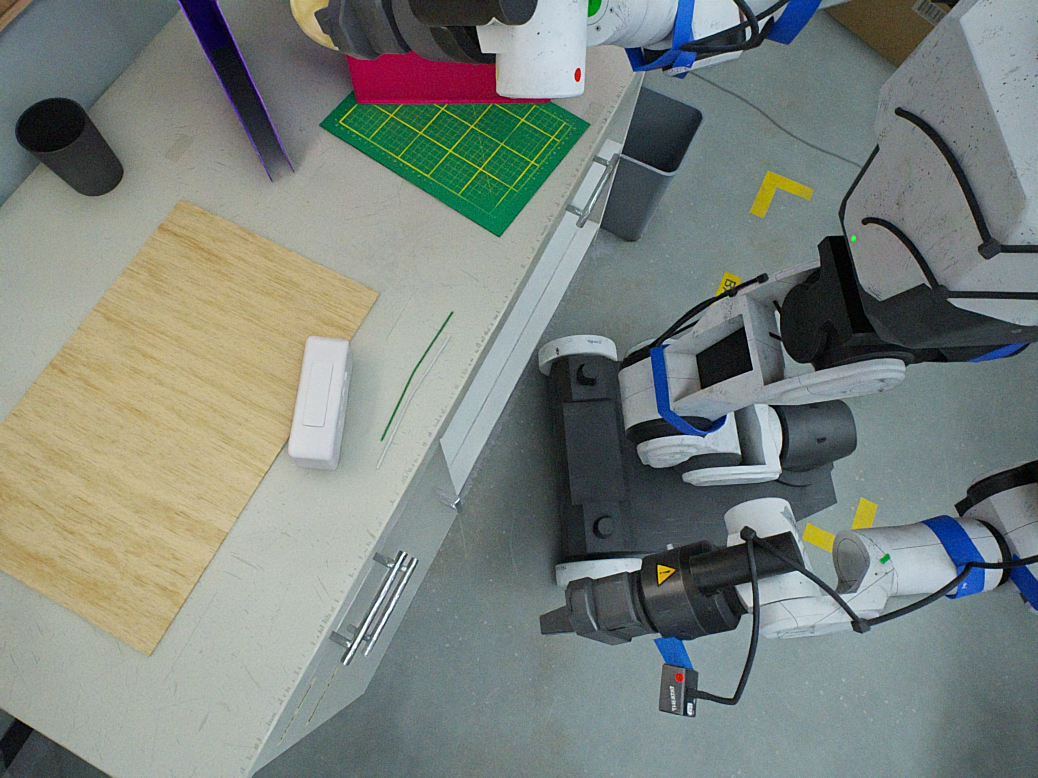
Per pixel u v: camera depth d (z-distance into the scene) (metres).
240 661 0.658
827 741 1.473
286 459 0.728
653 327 1.803
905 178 0.552
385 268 0.811
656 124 1.709
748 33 0.624
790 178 1.982
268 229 0.825
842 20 2.185
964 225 0.488
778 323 1.818
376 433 0.741
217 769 0.626
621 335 1.792
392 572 0.776
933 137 0.506
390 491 0.719
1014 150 0.443
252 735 0.636
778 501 0.632
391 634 1.383
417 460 0.732
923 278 0.537
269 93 0.896
